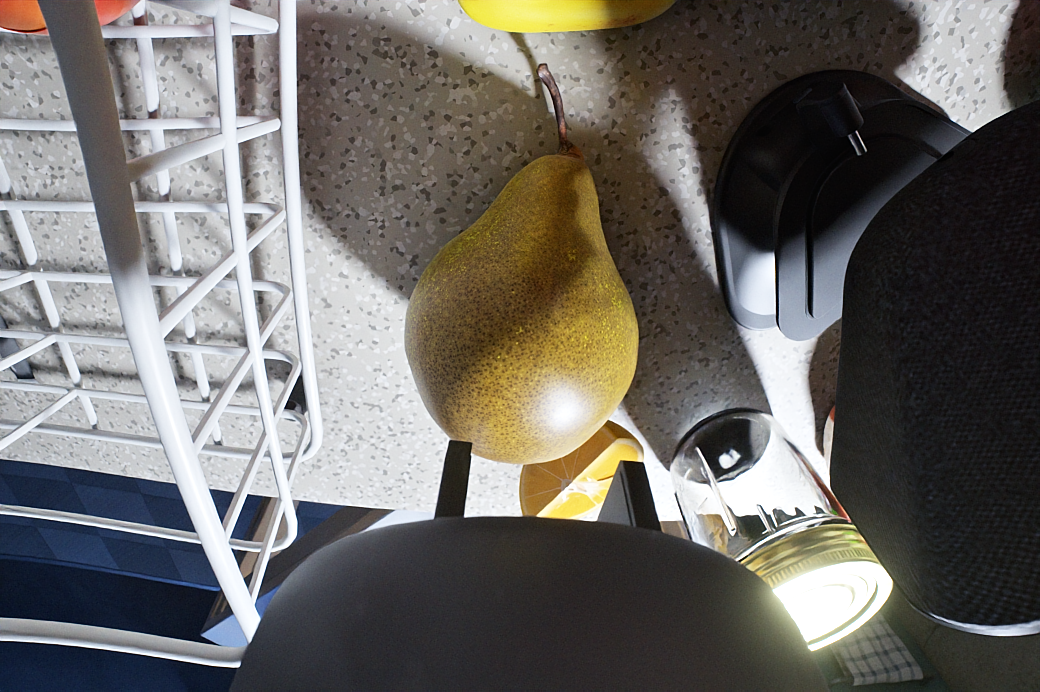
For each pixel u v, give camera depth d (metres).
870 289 0.105
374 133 0.172
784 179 0.150
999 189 0.085
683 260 0.199
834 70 0.155
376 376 0.224
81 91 0.058
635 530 0.055
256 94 0.163
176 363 0.220
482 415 0.144
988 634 0.082
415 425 0.239
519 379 0.136
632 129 0.173
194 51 0.153
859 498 0.123
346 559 0.051
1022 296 0.081
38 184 0.174
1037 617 0.077
